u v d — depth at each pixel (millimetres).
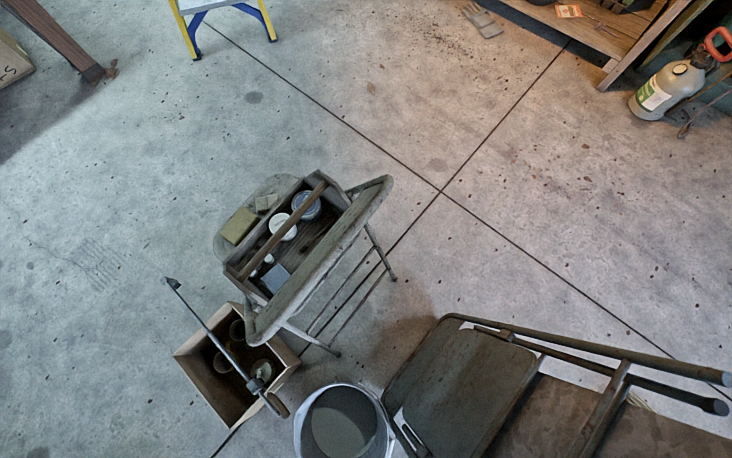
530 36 1790
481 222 1435
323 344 1124
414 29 1843
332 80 1742
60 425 1230
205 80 1779
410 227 1445
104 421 1228
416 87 1703
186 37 1730
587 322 1276
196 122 1685
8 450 1209
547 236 1401
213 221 1490
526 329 831
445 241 1412
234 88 1752
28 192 1584
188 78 1789
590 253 1368
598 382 1204
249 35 1881
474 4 1872
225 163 1593
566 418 637
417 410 950
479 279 1350
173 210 1518
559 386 706
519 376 764
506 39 1789
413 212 1464
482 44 1784
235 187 1546
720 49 1544
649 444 495
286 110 1687
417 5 1907
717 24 1402
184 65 1823
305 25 1890
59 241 1489
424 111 1649
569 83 1671
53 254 1468
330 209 987
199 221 1493
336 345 1286
